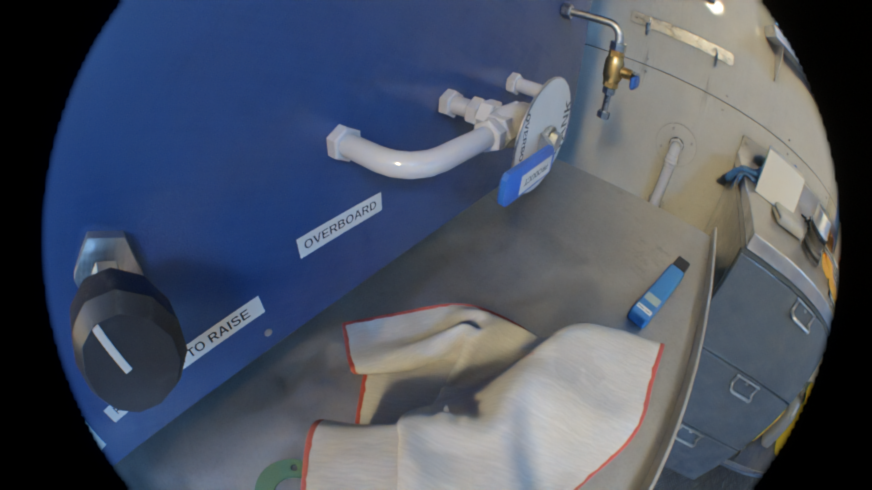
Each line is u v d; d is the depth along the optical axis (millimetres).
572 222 490
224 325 213
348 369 302
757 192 574
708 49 687
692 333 341
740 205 600
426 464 152
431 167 203
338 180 247
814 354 349
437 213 376
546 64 417
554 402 187
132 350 89
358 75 215
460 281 393
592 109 1064
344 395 282
